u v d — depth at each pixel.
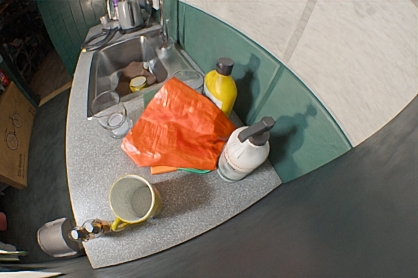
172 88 0.273
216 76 0.270
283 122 0.275
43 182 0.975
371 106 0.104
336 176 0.119
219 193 0.316
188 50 0.548
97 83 0.471
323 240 0.051
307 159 0.244
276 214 0.153
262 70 0.270
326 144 0.194
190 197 0.307
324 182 0.134
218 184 0.326
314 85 0.181
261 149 0.212
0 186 0.571
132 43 0.662
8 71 0.650
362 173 0.074
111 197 0.205
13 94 0.832
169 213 0.286
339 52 0.119
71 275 0.134
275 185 0.331
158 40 0.621
